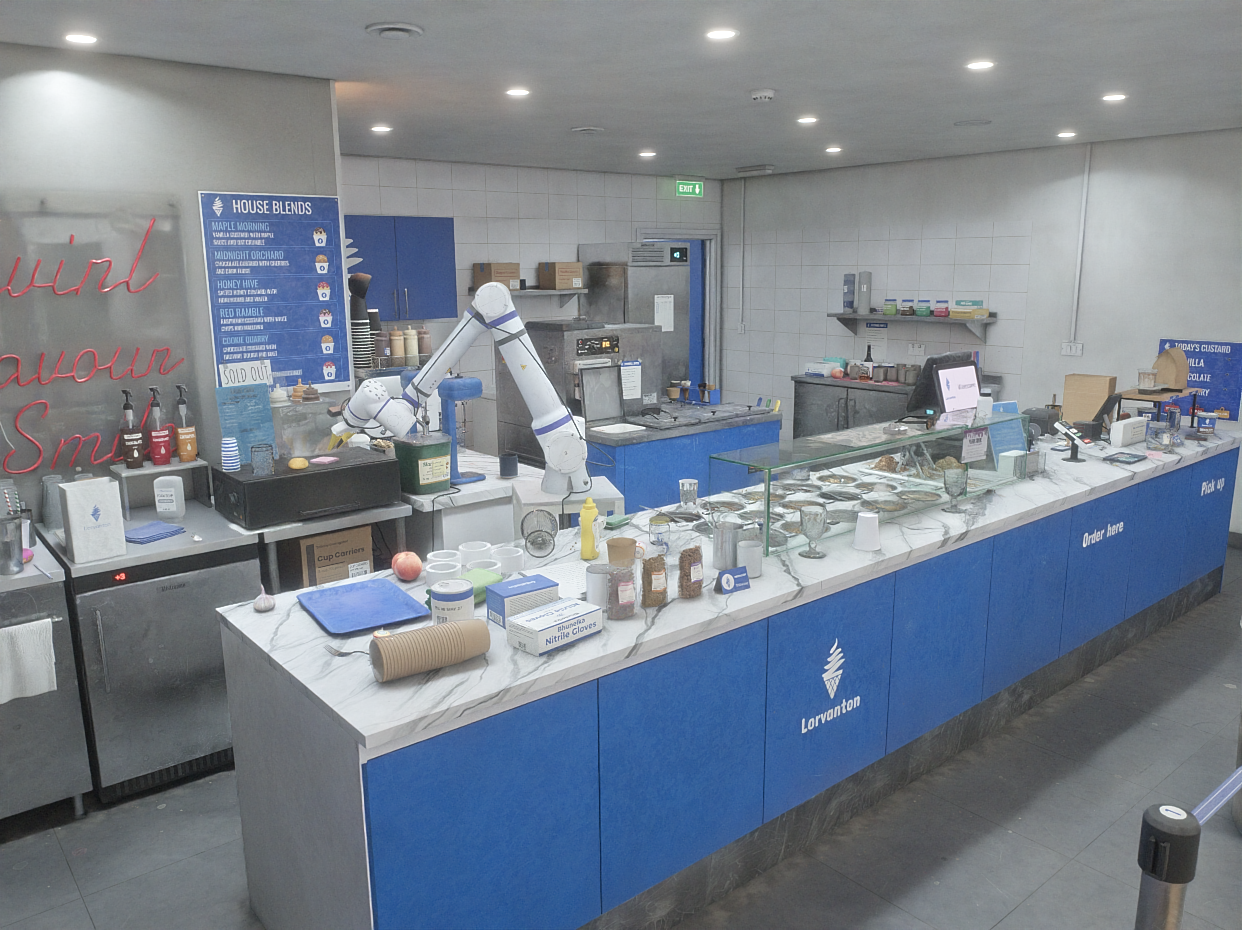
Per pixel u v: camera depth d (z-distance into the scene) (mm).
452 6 2898
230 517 3524
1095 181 6379
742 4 2911
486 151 6590
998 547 3489
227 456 3512
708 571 2835
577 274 7717
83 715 3251
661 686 2445
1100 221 6391
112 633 3118
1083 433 4799
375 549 4055
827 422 7619
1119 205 6283
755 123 5401
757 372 8973
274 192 3922
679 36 3315
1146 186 6138
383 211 6867
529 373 3429
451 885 2108
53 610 2993
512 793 2180
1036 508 3539
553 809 2270
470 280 7413
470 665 2184
